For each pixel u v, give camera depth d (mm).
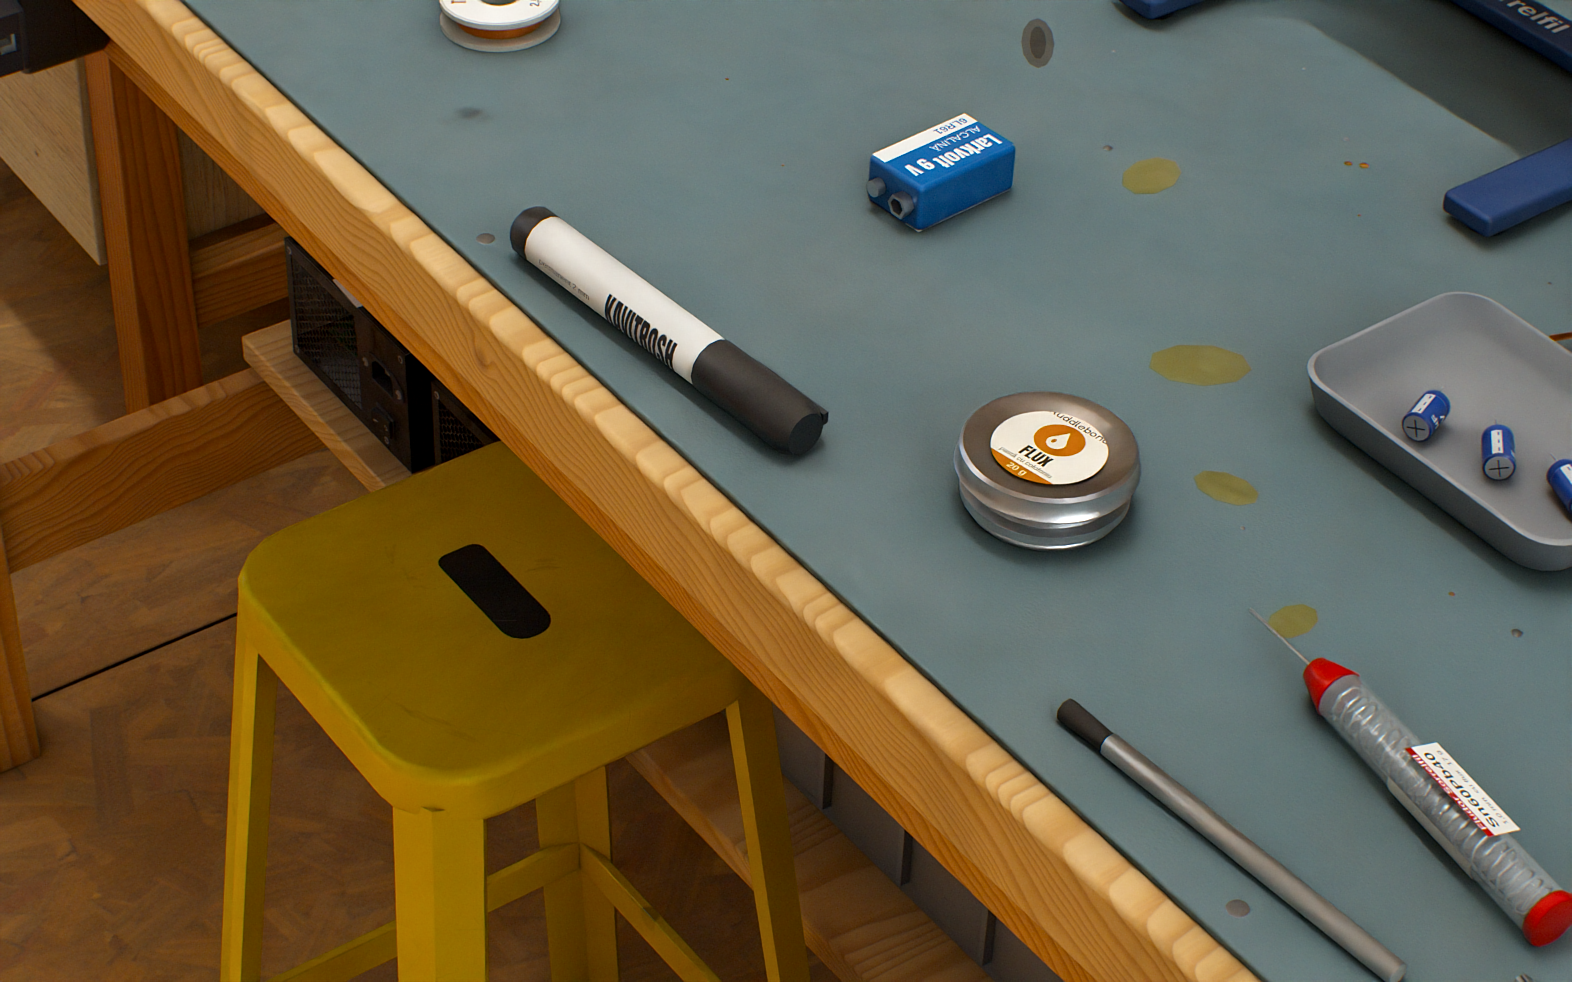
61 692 1978
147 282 2037
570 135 1022
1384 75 1071
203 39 1075
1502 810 776
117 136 1959
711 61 1063
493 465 1416
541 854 1647
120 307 2073
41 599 2052
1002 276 962
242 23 1078
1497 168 1024
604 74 1055
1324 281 966
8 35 1202
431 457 1805
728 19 1087
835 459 885
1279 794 779
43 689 1980
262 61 1057
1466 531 867
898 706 809
